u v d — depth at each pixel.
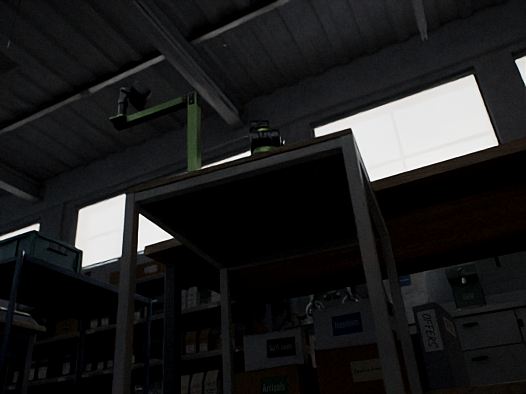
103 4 4.205
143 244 5.431
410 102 4.560
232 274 2.094
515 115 3.967
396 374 0.756
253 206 1.230
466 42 4.447
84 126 5.637
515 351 2.808
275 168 1.026
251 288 2.286
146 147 5.942
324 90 4.999
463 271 3.252
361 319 1.505
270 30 4.581
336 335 1.532
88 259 5.749
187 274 1.908
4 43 4.474
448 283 3.685
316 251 1.468
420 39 4.696
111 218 5.844
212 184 1.070
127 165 5.975
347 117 4.801
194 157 1.409
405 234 1.818
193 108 1.494
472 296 3.302
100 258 5.661
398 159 4.385
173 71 4.981
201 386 3.838
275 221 1.318
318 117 4.897
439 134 4.295
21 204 6.689
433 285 3.730
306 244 1.478
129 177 5.799
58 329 4.862
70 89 5.072
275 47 4.743
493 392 1.201
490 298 3.467
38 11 4.227
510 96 4.050
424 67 4.491
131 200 1.121
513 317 2.880
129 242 1.071
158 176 5.671
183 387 3.922
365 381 1.419
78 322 4.790
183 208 1.216
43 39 4.461
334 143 0.978
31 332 2.669
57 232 6.028
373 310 0.810
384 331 0.790
